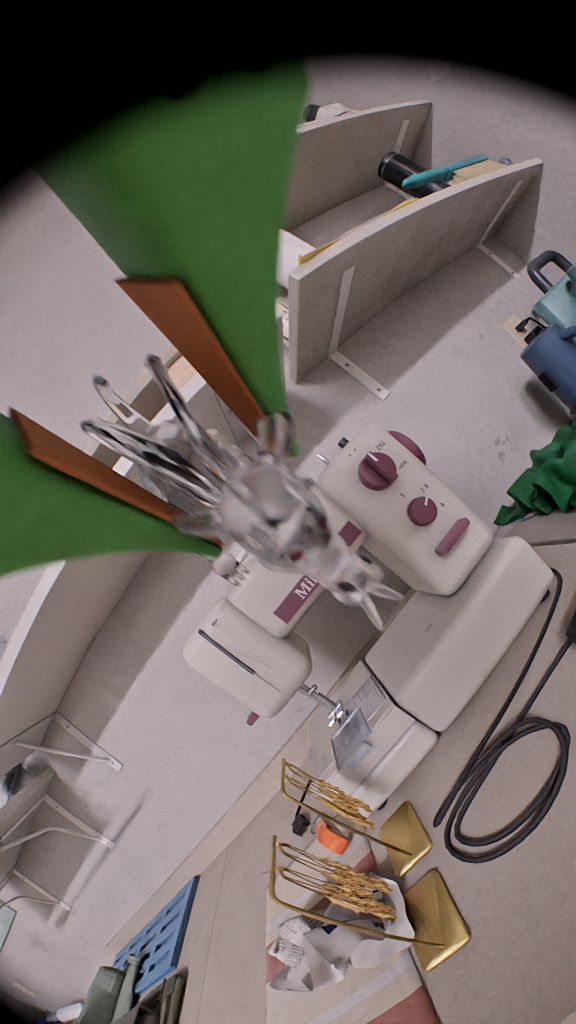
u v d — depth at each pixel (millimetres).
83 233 404
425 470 327
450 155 422
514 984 106
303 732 579
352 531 328
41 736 485
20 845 469
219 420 416
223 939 326
